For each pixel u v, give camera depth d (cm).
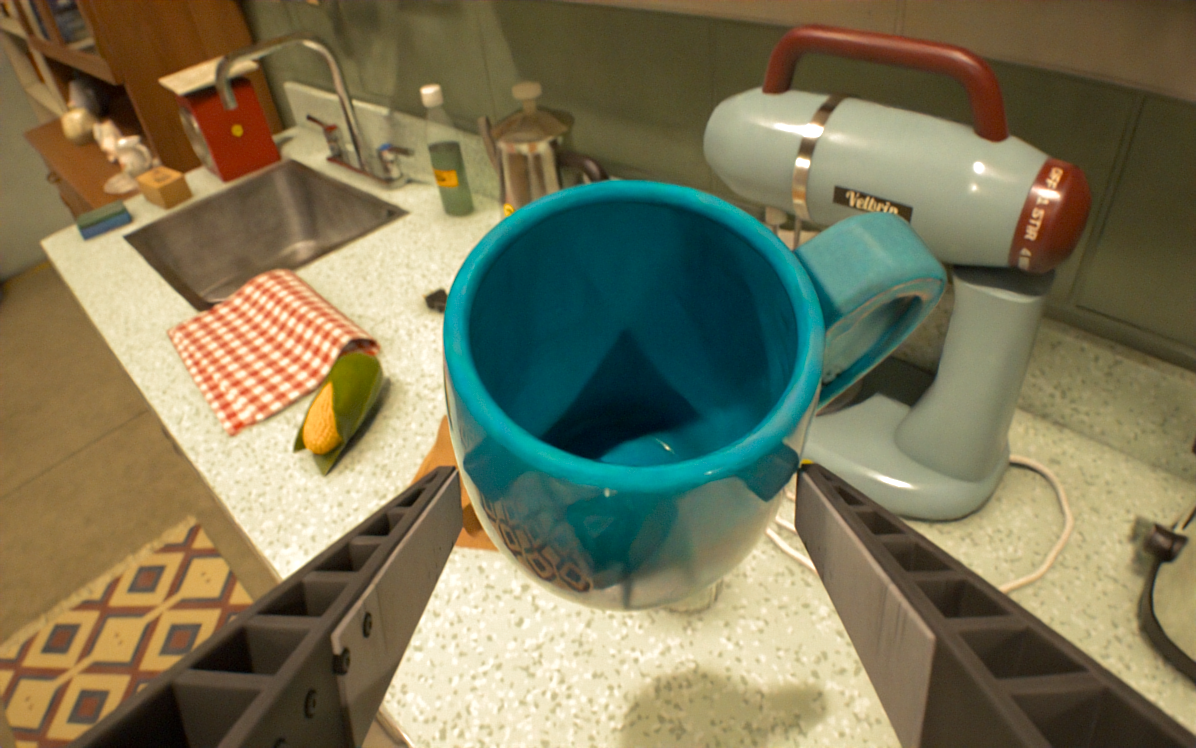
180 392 85.1
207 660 8.5
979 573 54.3
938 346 70.5
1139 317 56.4
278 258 144.3
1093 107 51.1
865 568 11.1
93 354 260.4
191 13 145.0
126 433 220.9
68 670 153.9
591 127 93.8
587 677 51.9
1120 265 55.6
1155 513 55.8
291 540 65.1
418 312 92.7
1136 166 50.9
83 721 143.4
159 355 92.1
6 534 190.7
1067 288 60.0
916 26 57.9
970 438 55.0
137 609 166.4
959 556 55.8
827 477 14.7
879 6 59.2
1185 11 42.9
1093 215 55.3
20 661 156.4
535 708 50.5
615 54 84.0
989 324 49.0
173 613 164.7
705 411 22.5
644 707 49.6
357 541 12.0
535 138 77.3
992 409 52.8
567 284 19.3
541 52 92.9
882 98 63.6
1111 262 56.0
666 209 16.6
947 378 54.2
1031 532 56.5
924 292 16.1
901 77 61.3
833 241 15.9
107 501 197.5
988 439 54.5
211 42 150.6
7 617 167.4
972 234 45.3
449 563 61.3
